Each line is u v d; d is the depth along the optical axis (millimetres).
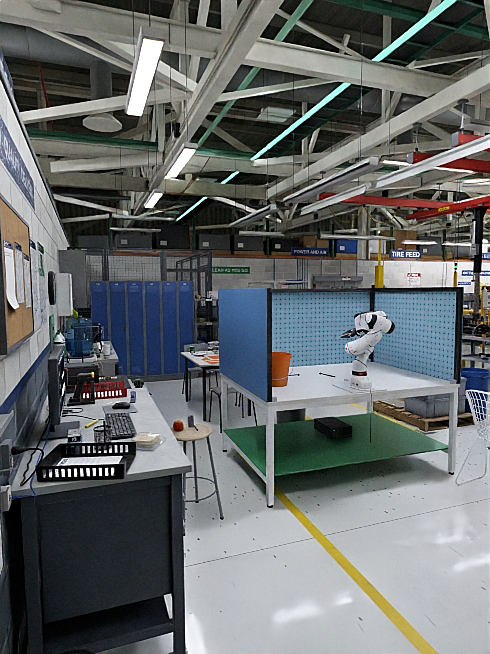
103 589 1855
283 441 4103
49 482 1694
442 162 5929
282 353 3912
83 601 1830
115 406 2715
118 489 1797
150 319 7870
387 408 5693
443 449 3892
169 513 1928
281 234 11858
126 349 7767
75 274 5257
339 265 13849
